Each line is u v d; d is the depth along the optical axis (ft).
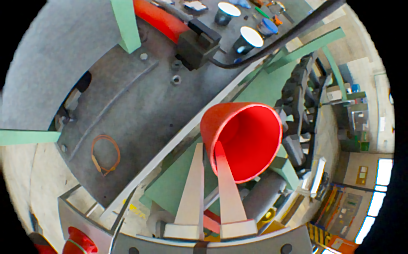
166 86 1.170
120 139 1.061
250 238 0.165
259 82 1.909
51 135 0.640
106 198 0.992
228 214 0.222
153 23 0.954
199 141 1.645
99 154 1.000
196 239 0.176
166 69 1.170
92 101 0.914
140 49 1.025
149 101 1.132
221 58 1.317
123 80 0.993
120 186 1.043
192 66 1.213
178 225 0.206
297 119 1.003
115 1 0.337
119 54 0.971
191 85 1.228
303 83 1.251
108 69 0.949
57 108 0.593
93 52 0.600
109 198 1.001
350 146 7.125
